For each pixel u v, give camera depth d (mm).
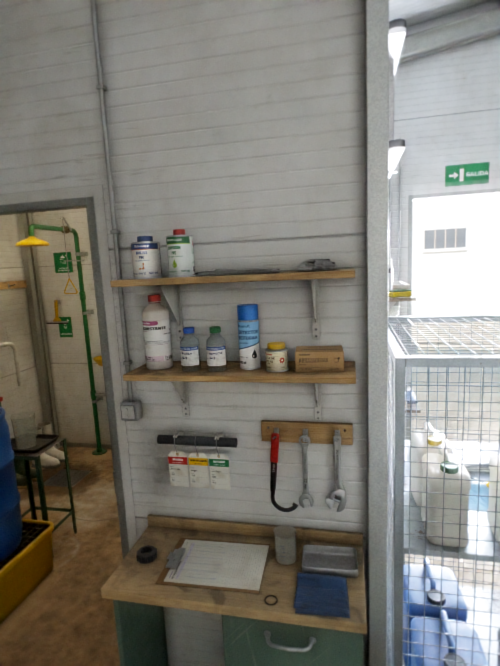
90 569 2785
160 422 1590
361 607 1220
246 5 1292
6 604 2412
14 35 1464
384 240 1262
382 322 1301
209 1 1313
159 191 1445
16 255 4281
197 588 1322
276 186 1361
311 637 1233
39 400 4576
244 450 1535
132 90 1409
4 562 2452
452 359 1295
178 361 1520
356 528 1493
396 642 1488
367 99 1210
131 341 1560
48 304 4530
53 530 2933
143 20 1364
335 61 1265
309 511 1520
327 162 1316
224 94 1348
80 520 3340
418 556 2756
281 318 1429
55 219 4351
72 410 4684
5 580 2395
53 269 4449
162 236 1469
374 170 1236
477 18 3243
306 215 1355
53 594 2584
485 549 1432
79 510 3480
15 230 4272
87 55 1421
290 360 1444
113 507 3500
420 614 1849
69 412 4697
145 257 1335
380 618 1464
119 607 1398
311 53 1276
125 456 1644
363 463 1449
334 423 1435
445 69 3403
